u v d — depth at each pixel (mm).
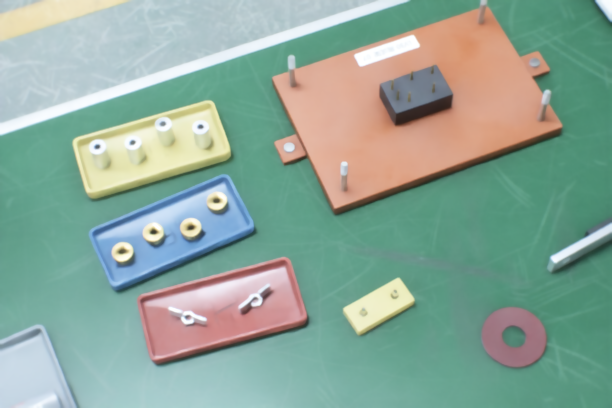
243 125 1013
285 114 1018
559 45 1053
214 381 889
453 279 931
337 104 1008
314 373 891
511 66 1026
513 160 989
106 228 953
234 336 895
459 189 975
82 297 928
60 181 985
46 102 1945
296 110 1005
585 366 890
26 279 937
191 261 943
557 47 1052
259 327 907
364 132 992
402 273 934
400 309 911
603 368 889
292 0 2052
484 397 878
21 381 887
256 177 984
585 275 931
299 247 948
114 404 880
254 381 888
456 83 1018
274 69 1044
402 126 995
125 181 968
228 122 1014
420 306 919
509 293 923
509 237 950
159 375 892
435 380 886
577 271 933
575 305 917
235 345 904
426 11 1076
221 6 2047
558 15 1071
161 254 943
